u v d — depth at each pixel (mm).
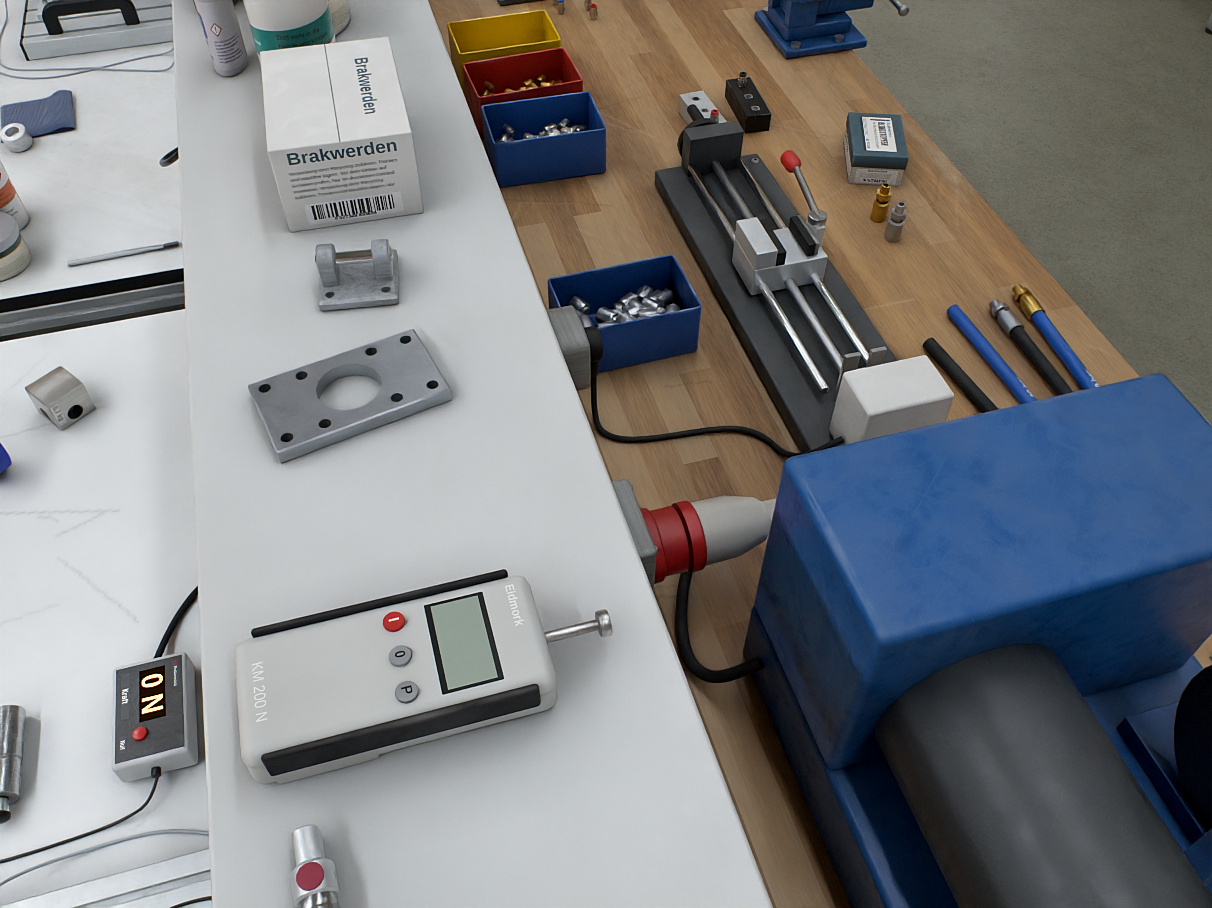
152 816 957
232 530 592
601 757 505
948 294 1365
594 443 637
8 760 964
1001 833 679
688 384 1254
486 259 751
